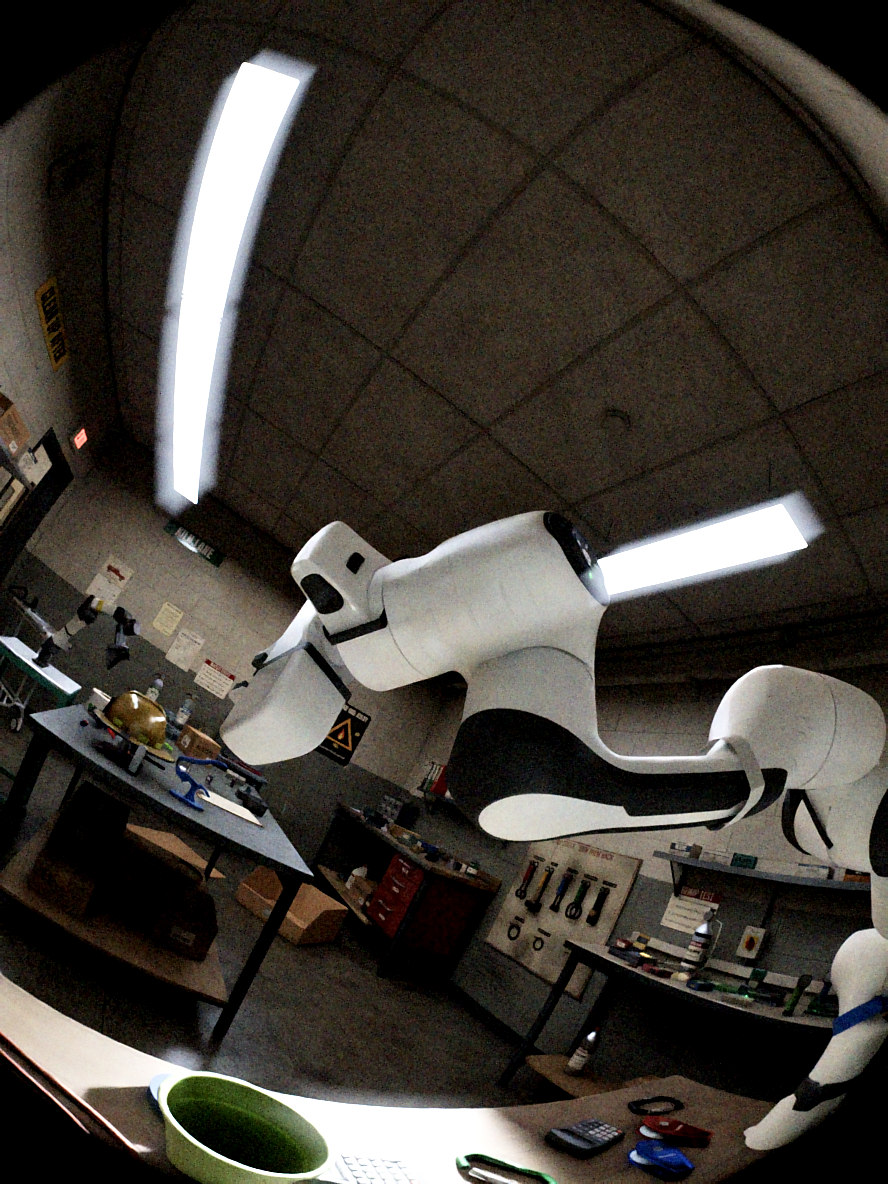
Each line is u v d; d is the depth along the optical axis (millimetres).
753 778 284
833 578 2002
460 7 622
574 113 917
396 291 1809
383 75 941
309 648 350
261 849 1478
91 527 3993
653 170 991
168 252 1945
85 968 1065
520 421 2192
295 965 2236
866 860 288
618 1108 413
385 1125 294
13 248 1236
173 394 3228
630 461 2095
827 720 319
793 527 1450
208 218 1288
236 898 2798
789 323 1193
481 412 2249
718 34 309
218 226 1315
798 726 314
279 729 316
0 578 3218
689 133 823
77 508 3934
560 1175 218
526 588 287
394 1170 197
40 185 1046
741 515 1545
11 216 1032
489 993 2535
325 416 2773
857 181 542
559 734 276
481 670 347
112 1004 970
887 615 1915
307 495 3757
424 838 4259
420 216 1452
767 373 1397
